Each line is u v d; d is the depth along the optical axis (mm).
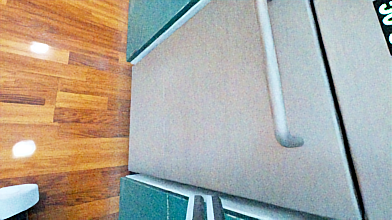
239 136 295
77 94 673
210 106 354
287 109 243
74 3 736
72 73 677
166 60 509
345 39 204
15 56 584
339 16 211
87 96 693
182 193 386
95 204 635
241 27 320
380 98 177
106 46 783
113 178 689
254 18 301
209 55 375
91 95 703
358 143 185
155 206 423
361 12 196
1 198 386
